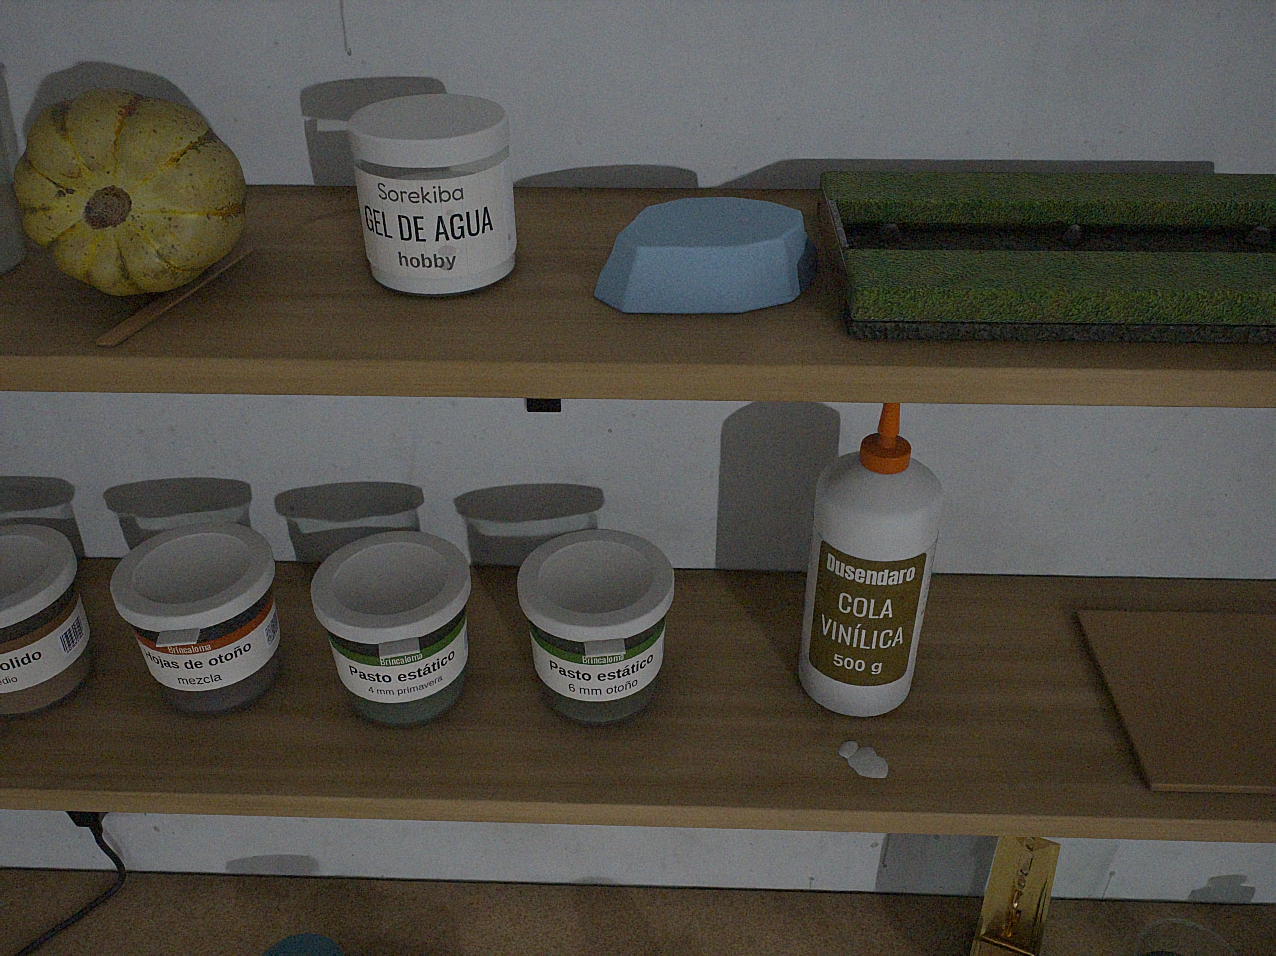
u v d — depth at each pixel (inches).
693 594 31.16
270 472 30.88
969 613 30.43
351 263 22.50
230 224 20.61
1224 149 25.03
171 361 19.32
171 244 19.77
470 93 24.98
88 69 25.01
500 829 38.83
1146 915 38.94
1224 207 22.35
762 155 25.50
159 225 19.73
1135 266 19.82
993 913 33.21
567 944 38.19
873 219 22.75
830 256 22.02
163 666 26.51
